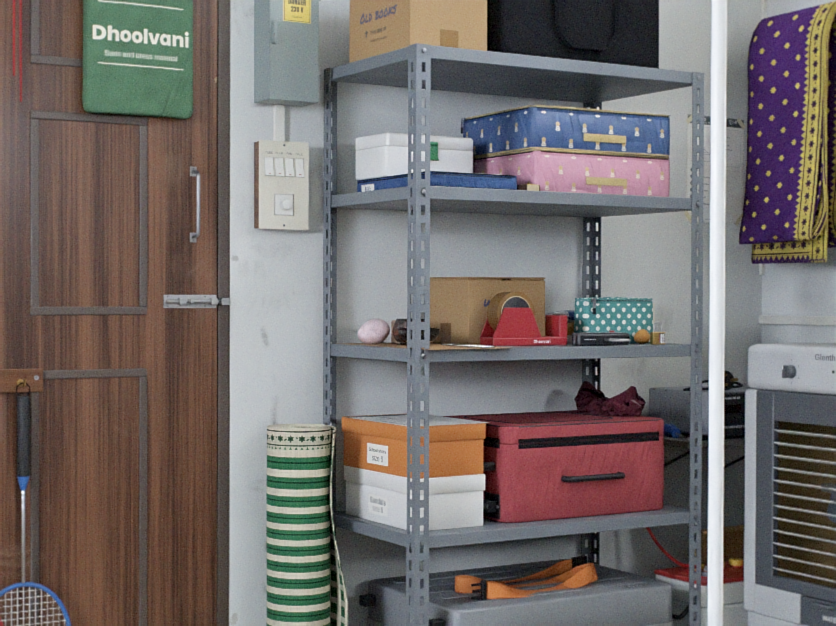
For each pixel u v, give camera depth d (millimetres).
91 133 3287
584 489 3492
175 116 3349
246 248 3479
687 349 3582
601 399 3719
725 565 3909
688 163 4153
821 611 3448
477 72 3408
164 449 3384
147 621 3370
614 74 3458
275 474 3372
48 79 3237
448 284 3577
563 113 3452
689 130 4153
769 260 4054
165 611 3391
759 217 4025
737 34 4239
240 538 3483
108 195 3309
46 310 3237
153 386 3369
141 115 3327
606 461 3524
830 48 3998
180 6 3345
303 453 3353
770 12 4265
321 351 3583
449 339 3574
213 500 3447
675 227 4134
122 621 3340
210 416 3440
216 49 3434
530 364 3893
